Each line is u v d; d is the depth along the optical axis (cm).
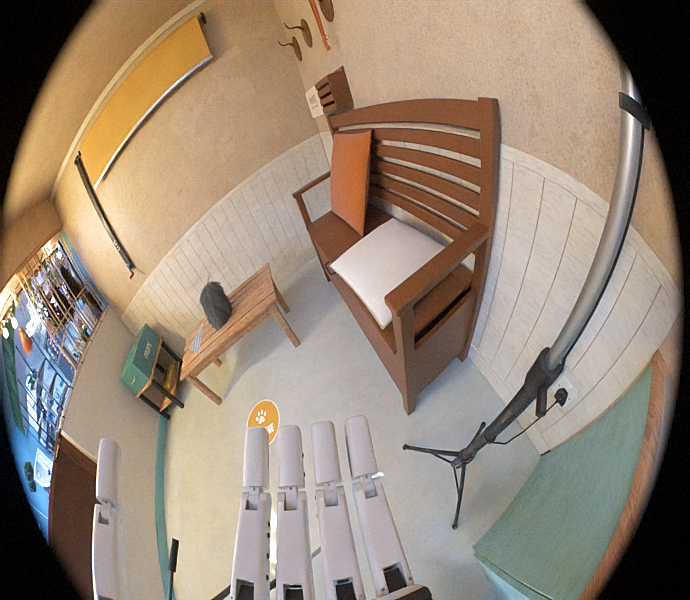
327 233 122.0
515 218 41.1
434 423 84.7
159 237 123.2
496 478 57.1
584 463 16.7
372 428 95.0
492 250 55.4
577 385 28.6
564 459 28.9
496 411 73.5
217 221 145.3
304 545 5.8
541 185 28.2
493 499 52.6
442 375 96.3
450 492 63.9
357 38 53.1
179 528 78.4
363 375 114.0
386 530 6.3
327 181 172.0
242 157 131.0
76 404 45.9
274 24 81.8
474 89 32.0
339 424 102.1
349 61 67.0
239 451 109.0
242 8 62.6
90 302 88.6
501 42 16.3
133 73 41.7
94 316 87.2
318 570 59.5
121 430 85.5
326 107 91.9
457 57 29.6
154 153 90.9
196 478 102.9
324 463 9.0
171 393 144.1
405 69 47.5
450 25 23.8
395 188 88.7
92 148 45.0
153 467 102.8
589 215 17.0
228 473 101.2
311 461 94.5
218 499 91.1
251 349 159.7
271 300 115.6
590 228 17.7
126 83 41.9
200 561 63.5
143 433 109.6
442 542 52.3
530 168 29.1
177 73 65.9
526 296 46.7
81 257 74.5
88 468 38.5
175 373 159.3
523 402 18.9
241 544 5.3
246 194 146.9
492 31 16.1
